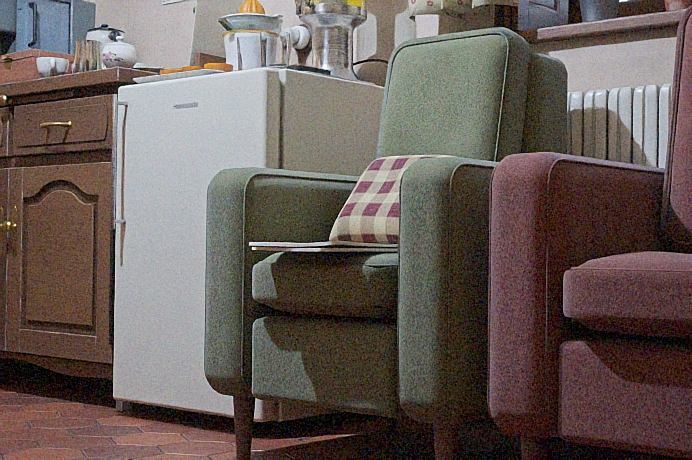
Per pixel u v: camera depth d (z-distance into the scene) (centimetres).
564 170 181.9
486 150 229.7
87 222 302.6
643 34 257.5
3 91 326.4
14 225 323.5
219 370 225.8
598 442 173.8
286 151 260.2
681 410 164.9
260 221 225.7
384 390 200.9
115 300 288.4
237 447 231.2
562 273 180.5
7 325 325.6
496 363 183.6
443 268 191.7
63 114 309.8
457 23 291.2
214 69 280.9
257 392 221.6
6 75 334.6
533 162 181.2
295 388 215.0
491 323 185.1
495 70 232.4
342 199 243.8
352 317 224.6
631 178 199.3
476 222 194.8
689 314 161.3
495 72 232.3
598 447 251.1
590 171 188.2
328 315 229.2
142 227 282.0
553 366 179.4
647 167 208.8
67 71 333.4
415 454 239.6
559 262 180.1
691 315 161.1
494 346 184.1
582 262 184.7
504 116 230.3
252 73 257.8
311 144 266.7
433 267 192.2
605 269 171.2
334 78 273.2
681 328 164.1
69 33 369.0
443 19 294.1
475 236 194.6
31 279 318.9
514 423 181.9
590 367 174.7
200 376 267.0
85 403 310.3
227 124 262.8
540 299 179.3
